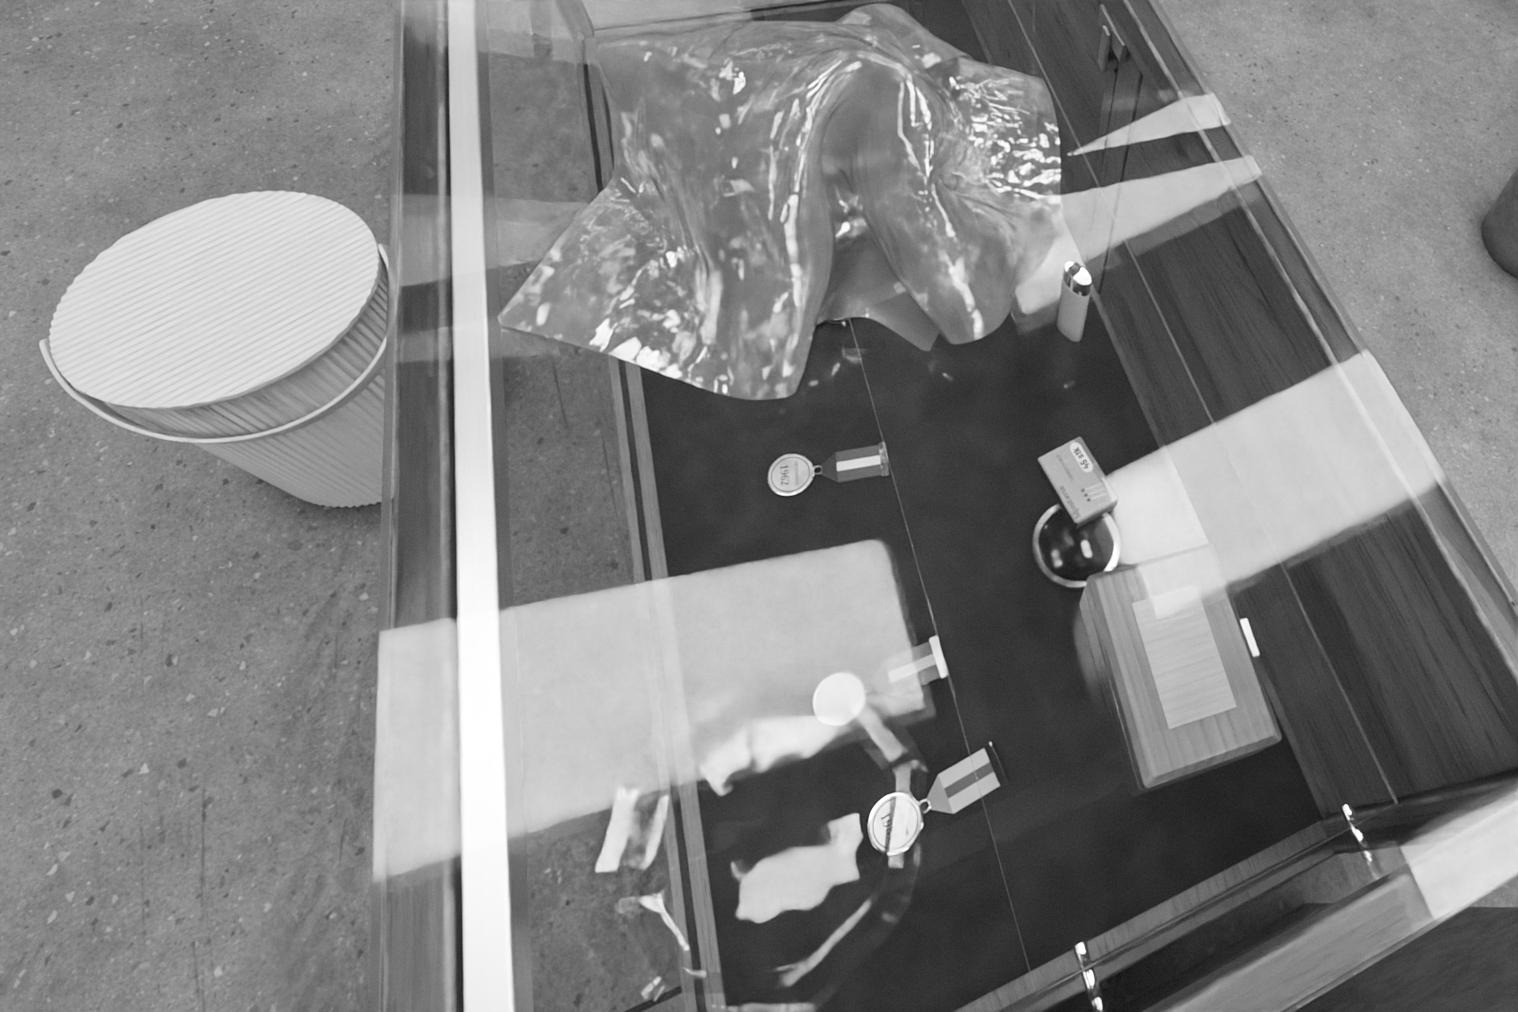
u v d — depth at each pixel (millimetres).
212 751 1057
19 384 1250
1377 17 2237
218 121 1539
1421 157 1973
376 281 1067
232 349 991
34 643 1088
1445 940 697
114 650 1096
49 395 1249
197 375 969
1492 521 1496
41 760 1027
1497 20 2313
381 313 1083
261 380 977
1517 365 1690
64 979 932
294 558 1184
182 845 1006
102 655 1092
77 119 1498
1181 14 2120
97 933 955
